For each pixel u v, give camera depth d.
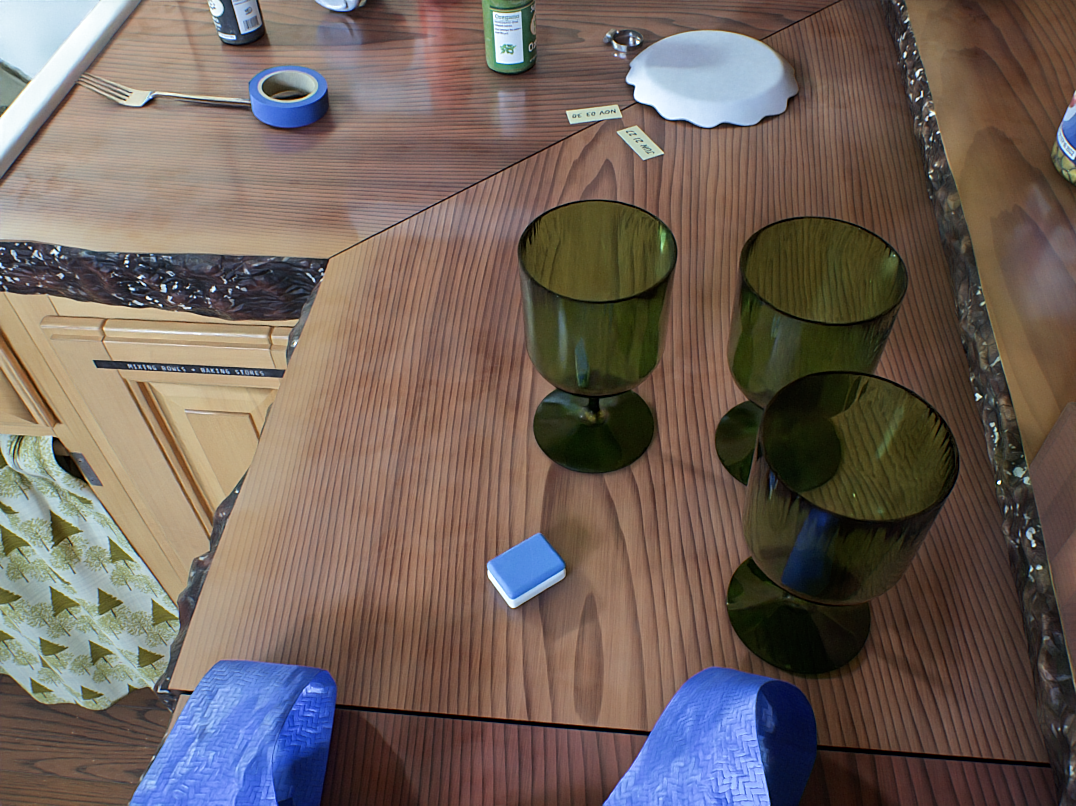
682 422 0.575
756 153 0.756
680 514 0.531
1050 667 0.428
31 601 1.175
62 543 1.052
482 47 0.883
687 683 0.435
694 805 0.375
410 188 0.741
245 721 0.411
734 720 0.381
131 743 1.406
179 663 0.482
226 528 0.536
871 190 0.719
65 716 1.438
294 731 0.454
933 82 0.743
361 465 0.562
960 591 0.492
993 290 0.584
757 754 0.368
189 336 0.766
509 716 0.457
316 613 0.498
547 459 0.560
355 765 0.444
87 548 1.075
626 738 0.448
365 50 0.887
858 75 0.828
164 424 0.869
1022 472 0.497
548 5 0.933
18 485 0.984
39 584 1.173
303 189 0.746
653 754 0.404
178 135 0.804
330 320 0.645
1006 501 0.507
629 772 0.404
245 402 0.824
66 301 0.771
